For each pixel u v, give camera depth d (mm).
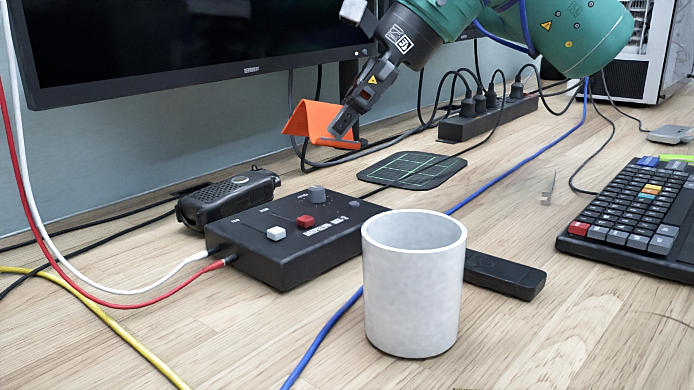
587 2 608
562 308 489
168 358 434
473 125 1034
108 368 423
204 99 870
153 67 601
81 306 508
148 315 492
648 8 1190
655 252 531
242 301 511
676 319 470
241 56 690
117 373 418
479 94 1077
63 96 535
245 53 694
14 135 670
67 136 719
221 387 401
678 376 402
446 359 425
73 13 526
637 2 1208
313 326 471
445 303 410
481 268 525
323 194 638
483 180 815
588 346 437
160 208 735
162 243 633
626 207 621
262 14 701
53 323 483
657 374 404
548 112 1238
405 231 467
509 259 578
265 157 950
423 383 400
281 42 736
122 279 555
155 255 604
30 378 414
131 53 579
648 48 1206
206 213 624
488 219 679
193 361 429
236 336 459
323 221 588
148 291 531
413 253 388
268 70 729
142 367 424
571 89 1233
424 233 465
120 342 455
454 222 439
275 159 937
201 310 498
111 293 529
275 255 515
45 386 405
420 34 616
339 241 557
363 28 637
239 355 435
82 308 505
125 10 564
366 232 422
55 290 537
